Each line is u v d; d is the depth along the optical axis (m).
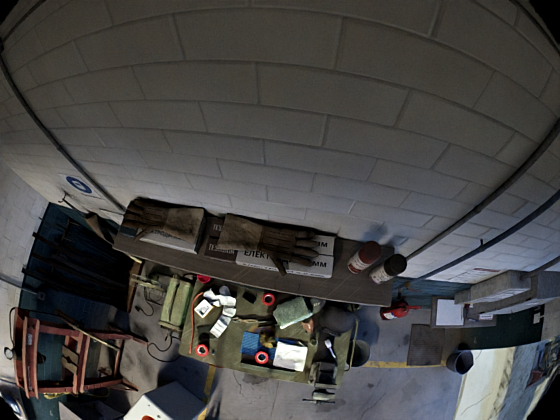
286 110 0.471
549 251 0.689
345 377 2.280
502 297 1.103
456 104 0.348
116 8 0.283
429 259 1.029
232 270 0.937
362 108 0.423
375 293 0.883
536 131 0.297
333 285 0.904
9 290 1.136
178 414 1.621
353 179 0.630
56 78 0.431
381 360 2.333
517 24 0.149
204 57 0.384
